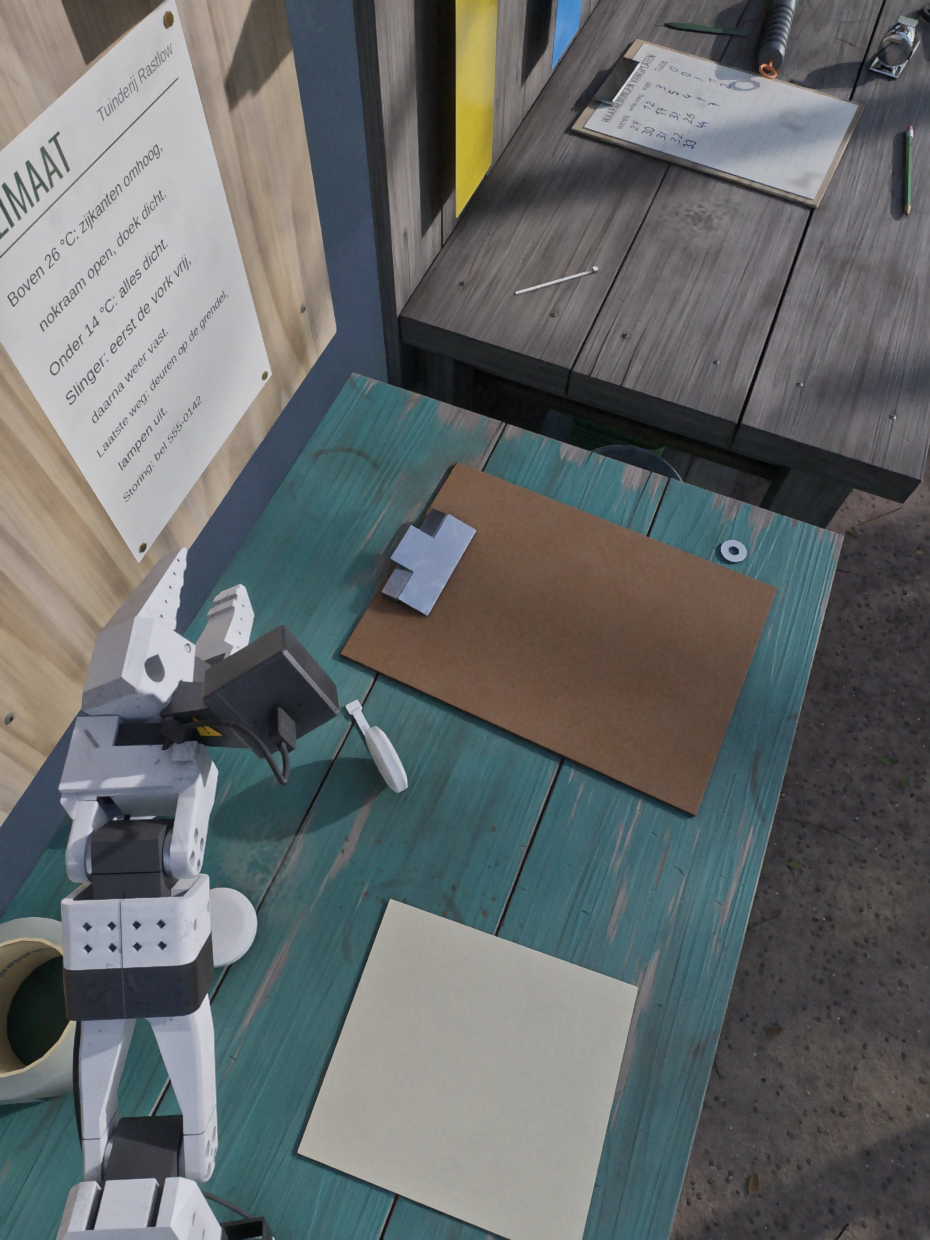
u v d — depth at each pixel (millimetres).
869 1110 1342
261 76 580
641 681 717
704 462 1687
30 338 469
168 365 596
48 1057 516
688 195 1018
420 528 774
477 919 629
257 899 633
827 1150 1316
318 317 787
